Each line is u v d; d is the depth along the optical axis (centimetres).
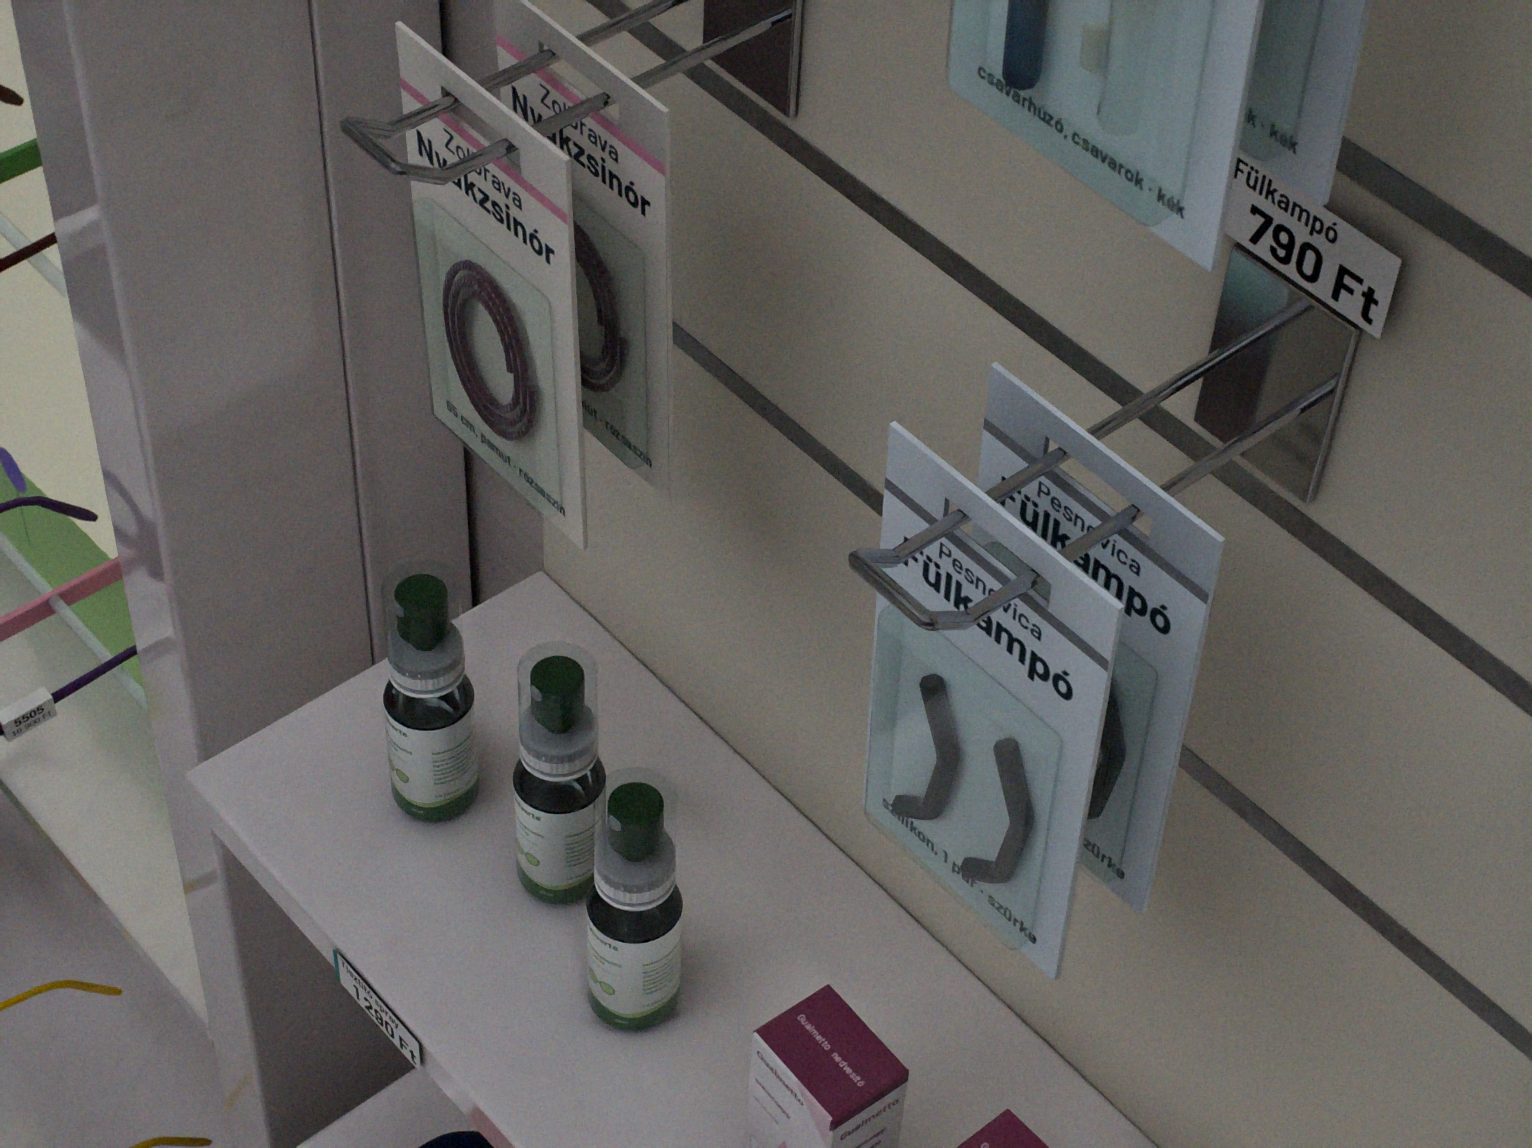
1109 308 64.0
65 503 116.0
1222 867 71.4
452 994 83.6
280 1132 121.4
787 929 85.8
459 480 101.7
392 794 88.8
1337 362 58.2
